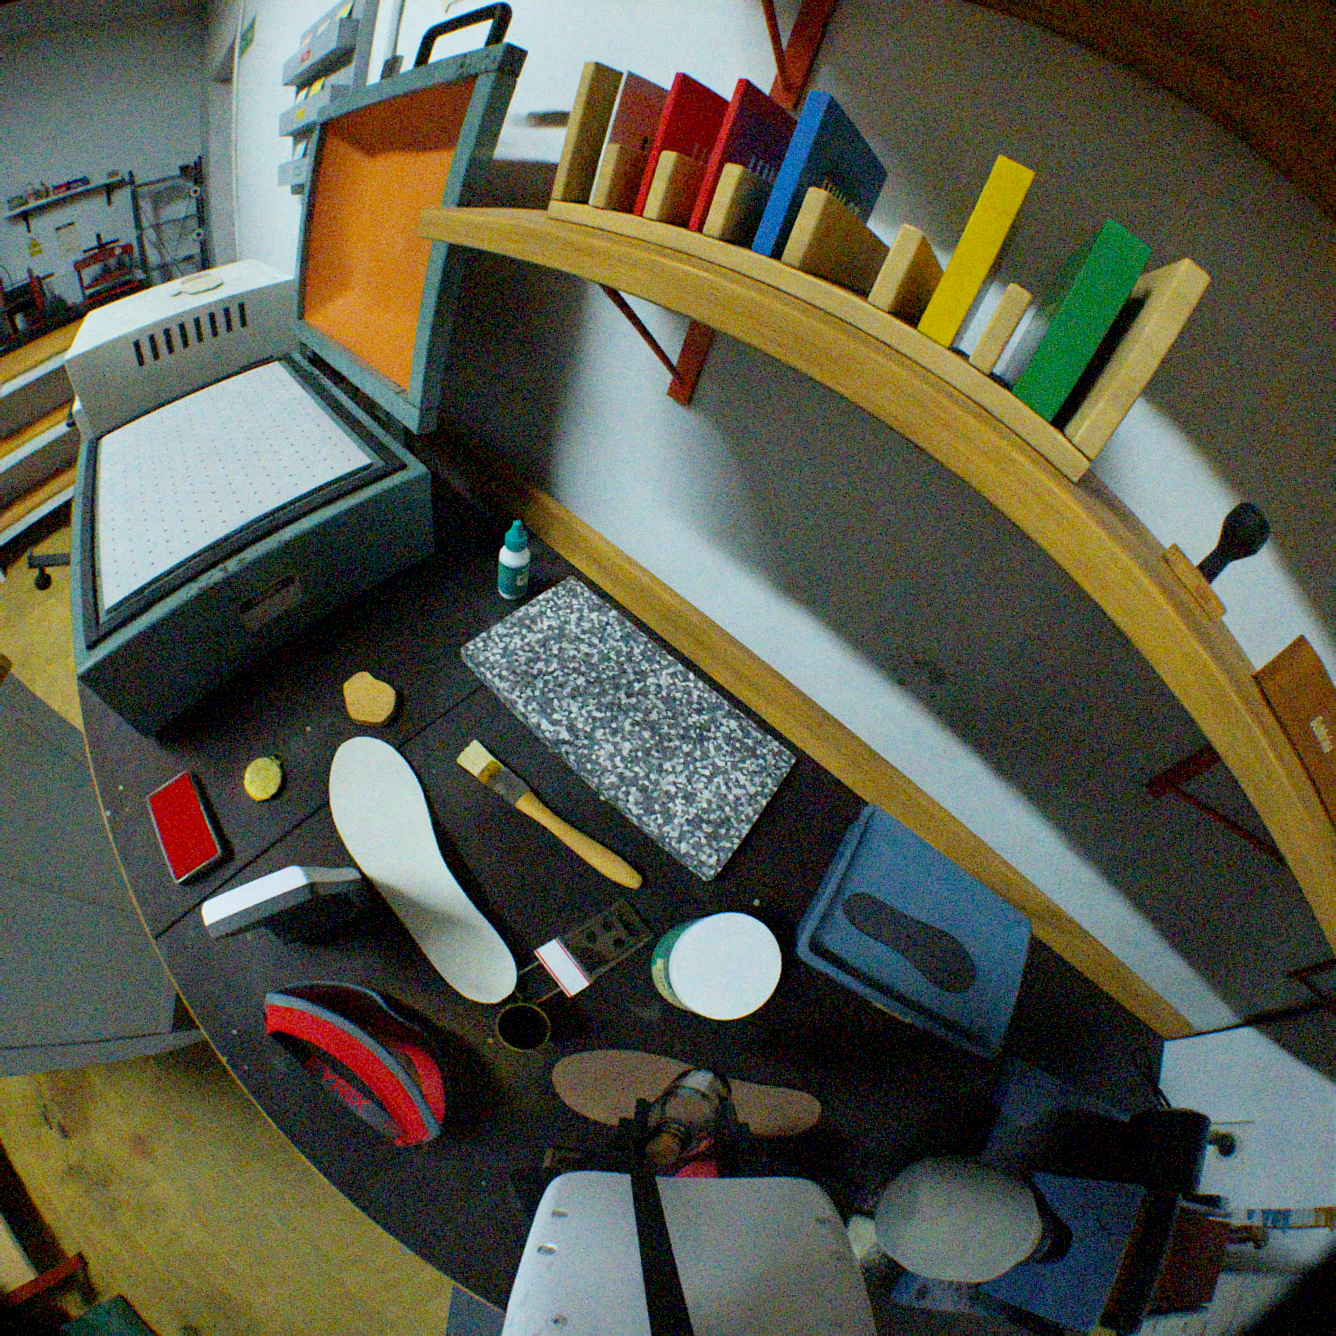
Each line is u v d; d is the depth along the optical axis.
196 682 0.328
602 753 0.440
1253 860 0.168
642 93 0.143
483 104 0.212
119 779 0.261
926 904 0.410
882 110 0.174
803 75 0.179
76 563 0.249
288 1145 0.401
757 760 0.474
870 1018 0.319
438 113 0.277
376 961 0.275
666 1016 0.305
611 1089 0.248
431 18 0.253
